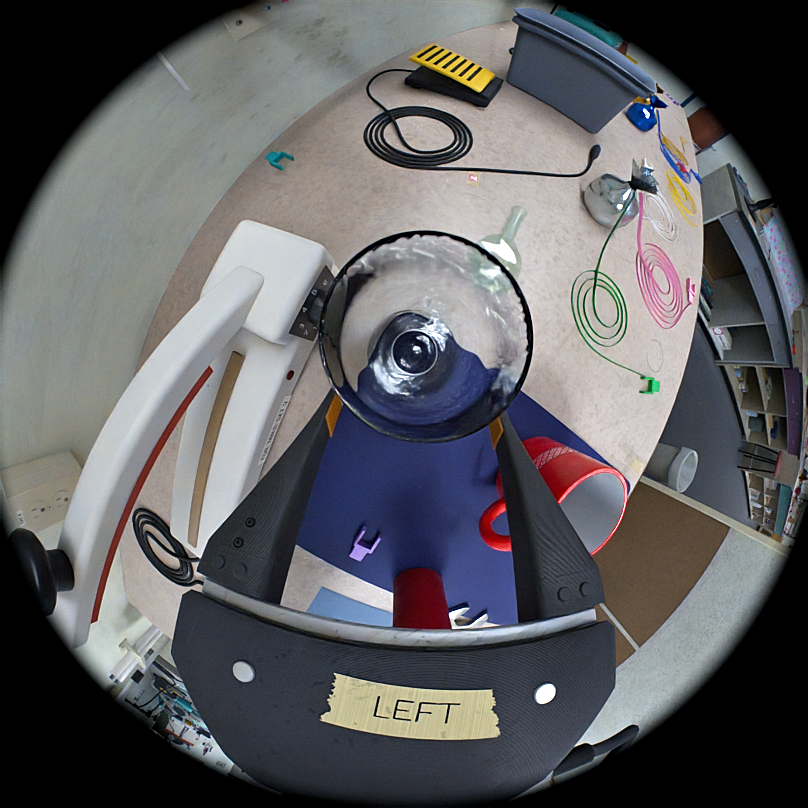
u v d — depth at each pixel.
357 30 0.102
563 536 0.064
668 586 0.482
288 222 0.210
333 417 0.115
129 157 0.071
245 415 0.176
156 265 0.183
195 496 0.177
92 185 0.057
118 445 0.074
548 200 0.208
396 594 0.208
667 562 0.560
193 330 0.108
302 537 0.233
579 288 0.217
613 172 0.200
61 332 0.095
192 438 0.177
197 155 0.134
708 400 1.151
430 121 0.197
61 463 0.113
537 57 0.111
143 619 0.341
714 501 1.252
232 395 0.174
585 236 0.211
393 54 0.173
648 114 0.135
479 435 0.224
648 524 0.776
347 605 0.246
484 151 0.202
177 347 0.102
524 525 0.071
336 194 0.208
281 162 0.201
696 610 0.290
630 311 0.219
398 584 0.220
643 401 0.228
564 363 0.224
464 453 0.226
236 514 0.067
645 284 0.215
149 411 0.088
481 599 0.243
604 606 0.700
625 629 0.518
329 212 0.210
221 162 0.167
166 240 0.176
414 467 0.226
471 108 0.194
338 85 0.184
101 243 0.101
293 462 0.086
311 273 0.140
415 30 0.134
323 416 0.106
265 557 0.058
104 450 0.069
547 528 0.067
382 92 0.190
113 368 0.184
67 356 0.111
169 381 0.096
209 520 0.184
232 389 0.172
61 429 0.119
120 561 0.253
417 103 0.193
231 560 0.054
